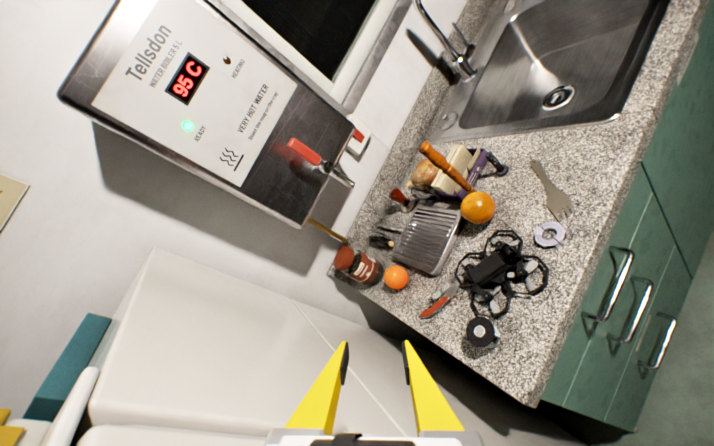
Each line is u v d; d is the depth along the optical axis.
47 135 0.584
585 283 0.502
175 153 0.522
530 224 0.597
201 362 0.334
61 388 0.454
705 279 0.992
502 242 0.600
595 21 0.841
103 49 0.455
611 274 0.599
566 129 0.629
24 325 0.614
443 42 0.889
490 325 0.518
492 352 0.544
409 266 0.802
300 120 0.620
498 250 0.624
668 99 0.593
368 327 1.066
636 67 0.571
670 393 0.941
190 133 0.528
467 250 0.683
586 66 0.856
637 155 0.519
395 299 0.787
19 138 0.567
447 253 0.710
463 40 0.929
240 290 0.680
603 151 0.552
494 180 0.713
